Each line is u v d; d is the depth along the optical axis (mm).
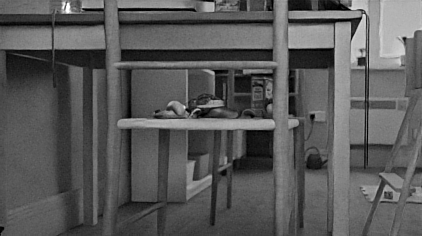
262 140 4835
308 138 4827
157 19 1439
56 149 2032
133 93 2771
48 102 1968
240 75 4549
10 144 1725
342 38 1421
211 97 1271
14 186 1751
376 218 2373
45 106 1946
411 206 2693
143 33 1485
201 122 1055
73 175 2177
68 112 2128
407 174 1552
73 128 2173
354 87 4774
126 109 2779
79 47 1504
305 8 1489
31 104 1850
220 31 1465
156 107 2761
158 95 2758
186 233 2049
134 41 1488
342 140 1429
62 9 1586
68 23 1485
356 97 4775
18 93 1769
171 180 2765
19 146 1778
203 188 3254
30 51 1712
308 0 1492
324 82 4798
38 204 1869
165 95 2755
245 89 4836
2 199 1545
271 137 4625
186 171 2758
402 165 4736
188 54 2135
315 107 4813
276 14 1018
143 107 2768
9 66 1715
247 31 1458
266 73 4503
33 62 1861
